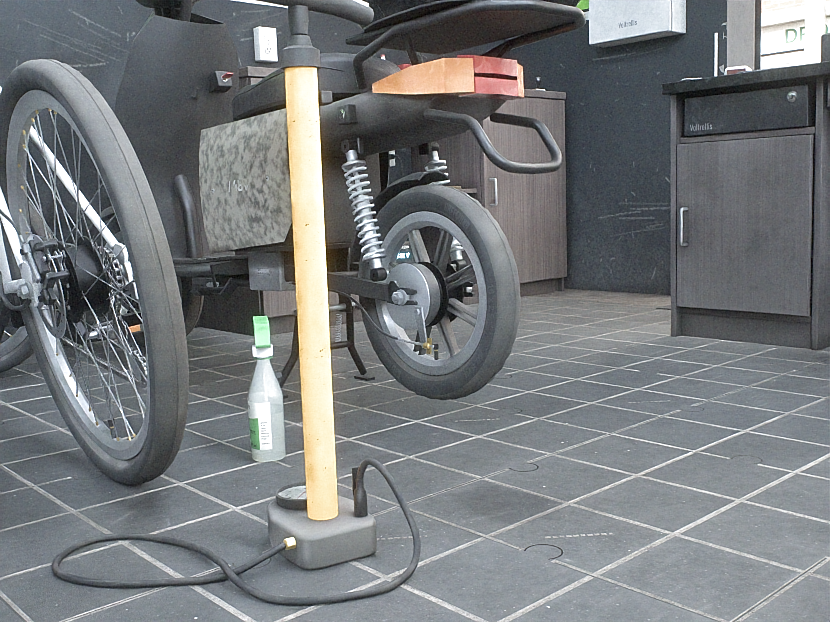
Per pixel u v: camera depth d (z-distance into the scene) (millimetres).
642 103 3577
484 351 1607
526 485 1317
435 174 1725
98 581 1014
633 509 1203
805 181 2250
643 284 3666
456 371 1686
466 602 946
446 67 1508
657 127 3539
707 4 3325
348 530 1055
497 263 1571
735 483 1293
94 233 2862
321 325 1056
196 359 2488
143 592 998
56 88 1165
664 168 3535
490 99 1589
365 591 963
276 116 1861
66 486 1390
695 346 2414
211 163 2052
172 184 2445
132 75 2273
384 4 1499
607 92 3695
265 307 2824
